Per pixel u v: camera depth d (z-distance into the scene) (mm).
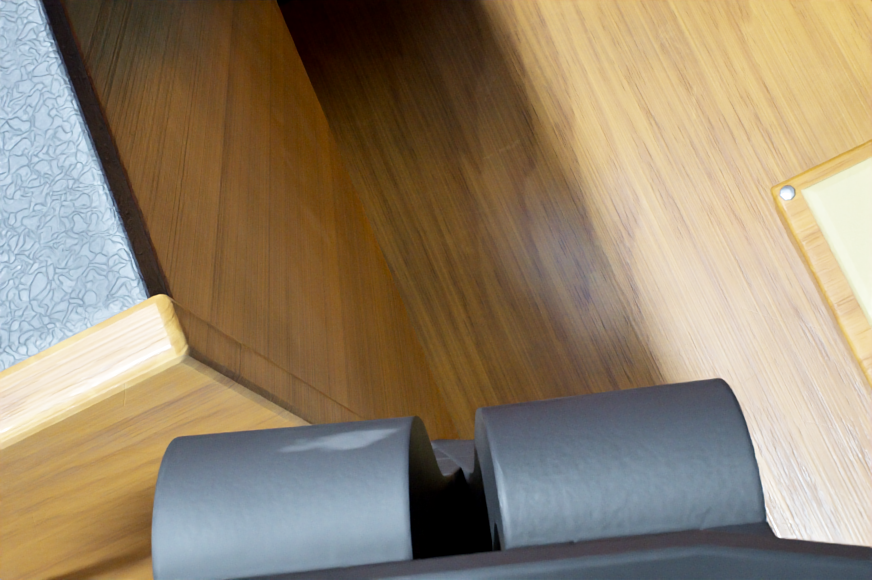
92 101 305
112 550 354
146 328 277
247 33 482
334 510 131
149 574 381
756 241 650
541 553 91
